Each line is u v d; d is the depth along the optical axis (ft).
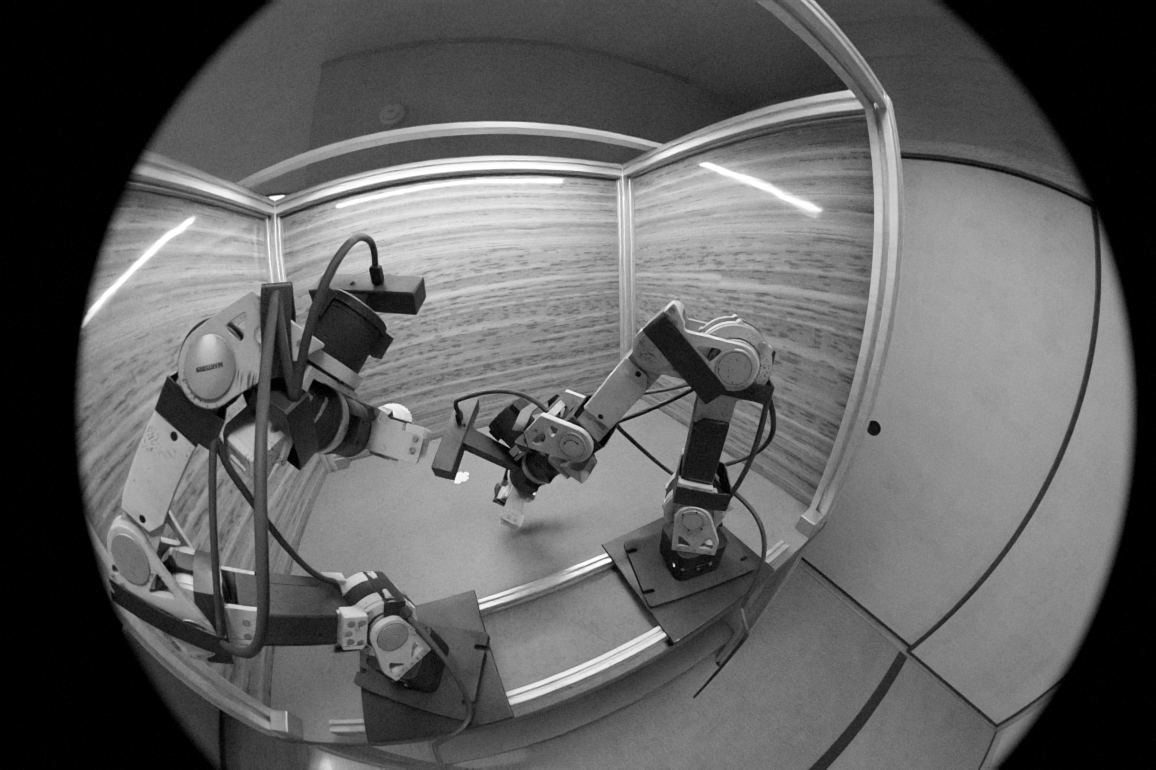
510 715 0.754
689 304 2.449
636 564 1.419
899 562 2.528
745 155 1.486
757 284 1.805
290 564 1.204
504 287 2.588
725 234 1.897
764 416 0.912
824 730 1.668
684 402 2.836
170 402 0.167
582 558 1.592
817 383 1.597
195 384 0.214
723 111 3.710
